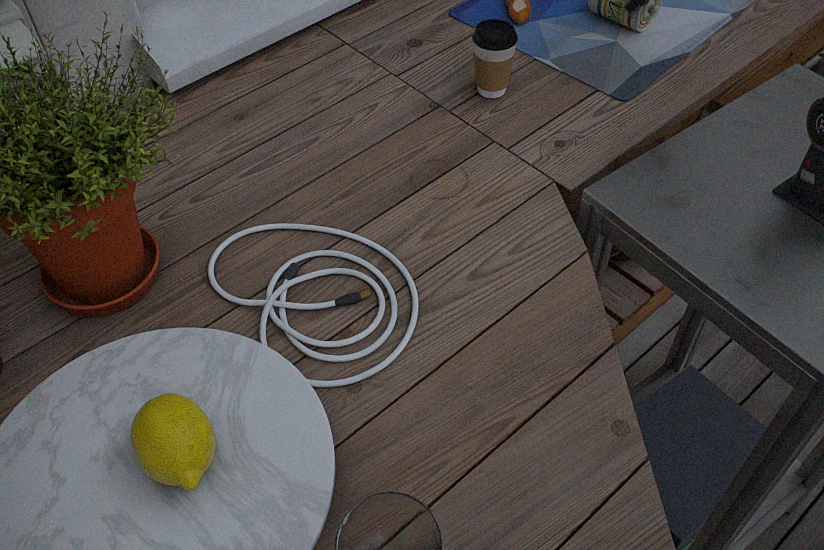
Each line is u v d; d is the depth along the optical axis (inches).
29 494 29.97
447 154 43.98
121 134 33.60
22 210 30.77
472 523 30.17
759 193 40.09
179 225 40.85
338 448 32.36
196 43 47.40
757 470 40.30
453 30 51.93
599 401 33.52
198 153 44.50
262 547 28.44
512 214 40.83
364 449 32.30
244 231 40.05
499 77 45.63
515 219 40.60
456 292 37.55
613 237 40.55
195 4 49.06
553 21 52.17
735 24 51.66
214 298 37.64
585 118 45.75
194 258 39.34
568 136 44.74
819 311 35.17
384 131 45.39
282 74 49.21
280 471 30.36
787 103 44.74
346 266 38.77
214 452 29.76
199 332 34.76
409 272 38.43
